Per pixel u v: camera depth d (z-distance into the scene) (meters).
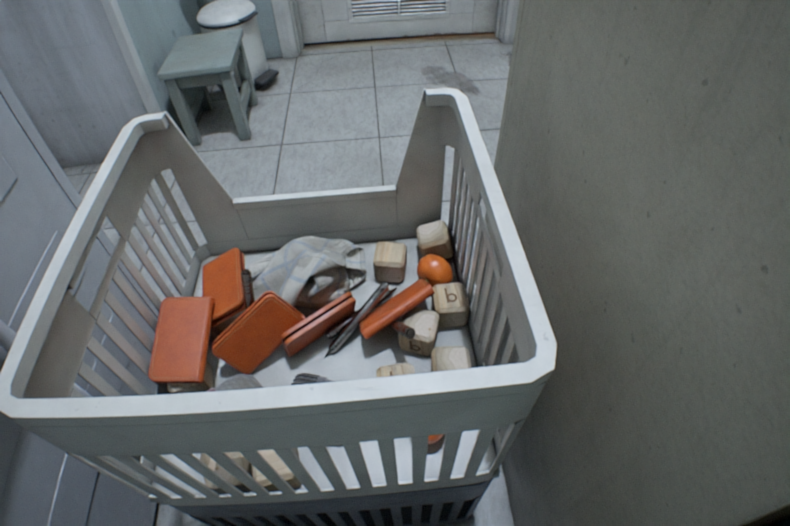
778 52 0.162
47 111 1.174
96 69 1.107
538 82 0.443
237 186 1.222
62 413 0.265
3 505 0.371
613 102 0.303
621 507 0.322
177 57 1.227
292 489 0.426
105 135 1.254
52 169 0.513
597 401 0.362
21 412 0.264
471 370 0.281
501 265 0.644
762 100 0.175
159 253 0.548
